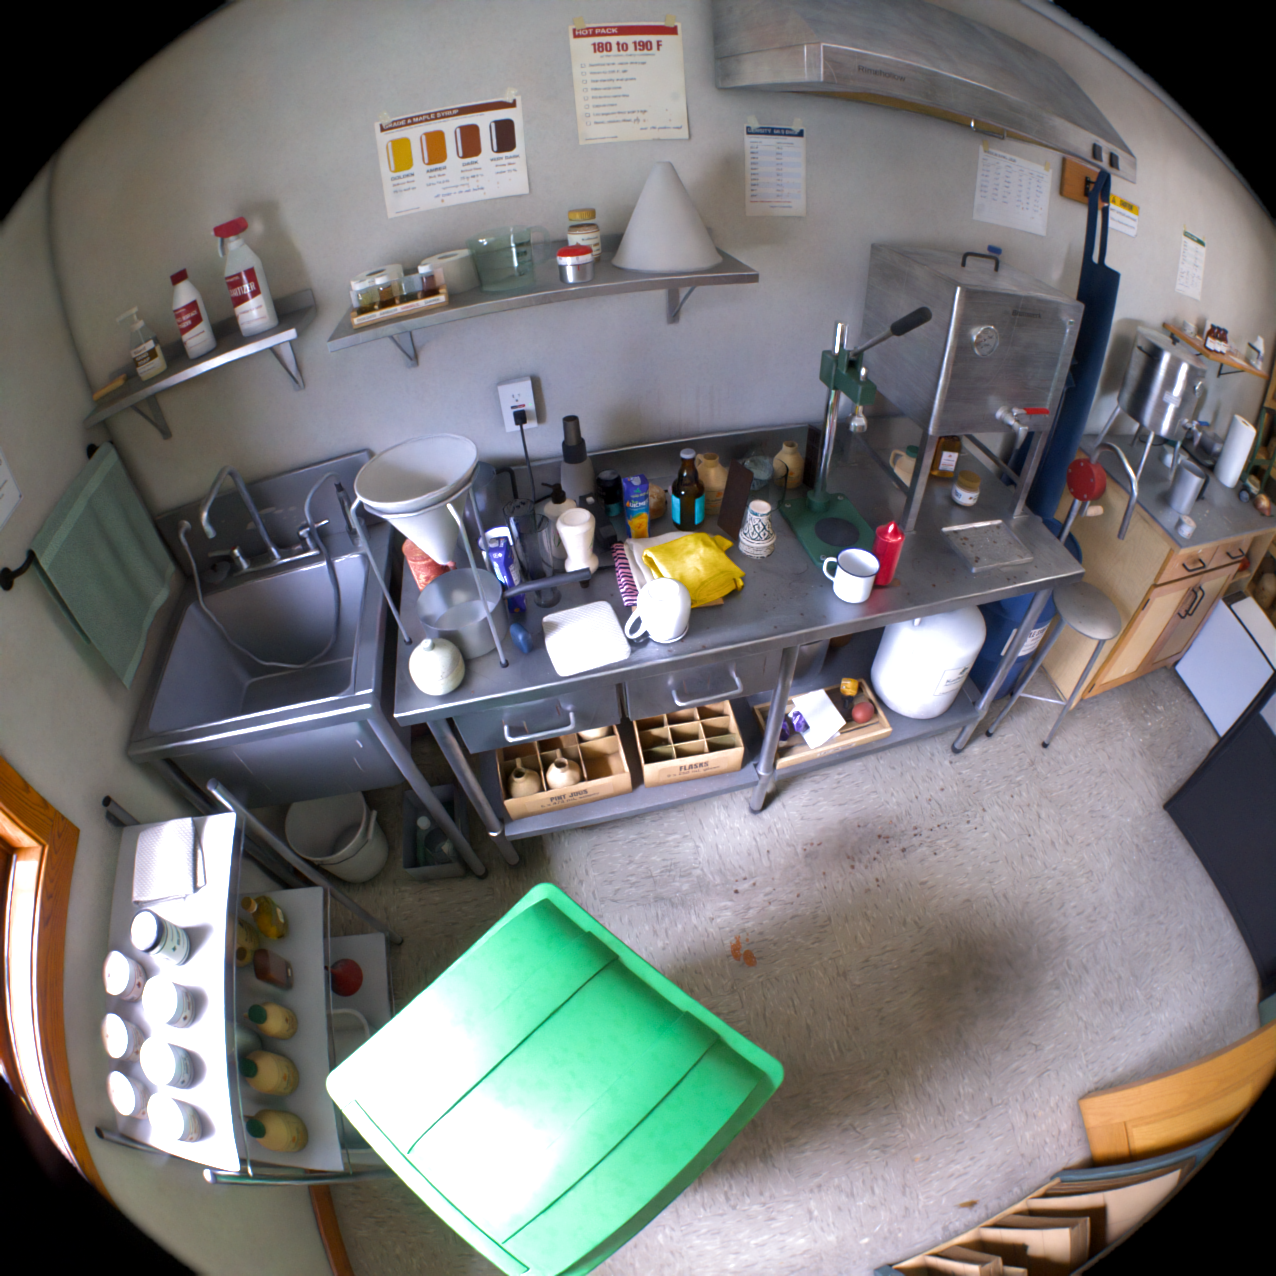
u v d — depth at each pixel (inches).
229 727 40.50
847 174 40.45
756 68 27.12
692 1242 39.54
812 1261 36.34
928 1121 45.58
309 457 49.95
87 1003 24.65
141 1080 22.67
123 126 19.20
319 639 59.04
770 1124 48.03
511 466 55.95
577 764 62.78
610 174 38.34
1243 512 56.81
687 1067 28.02
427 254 39.98
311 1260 29.72
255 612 54.34
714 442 58.39
